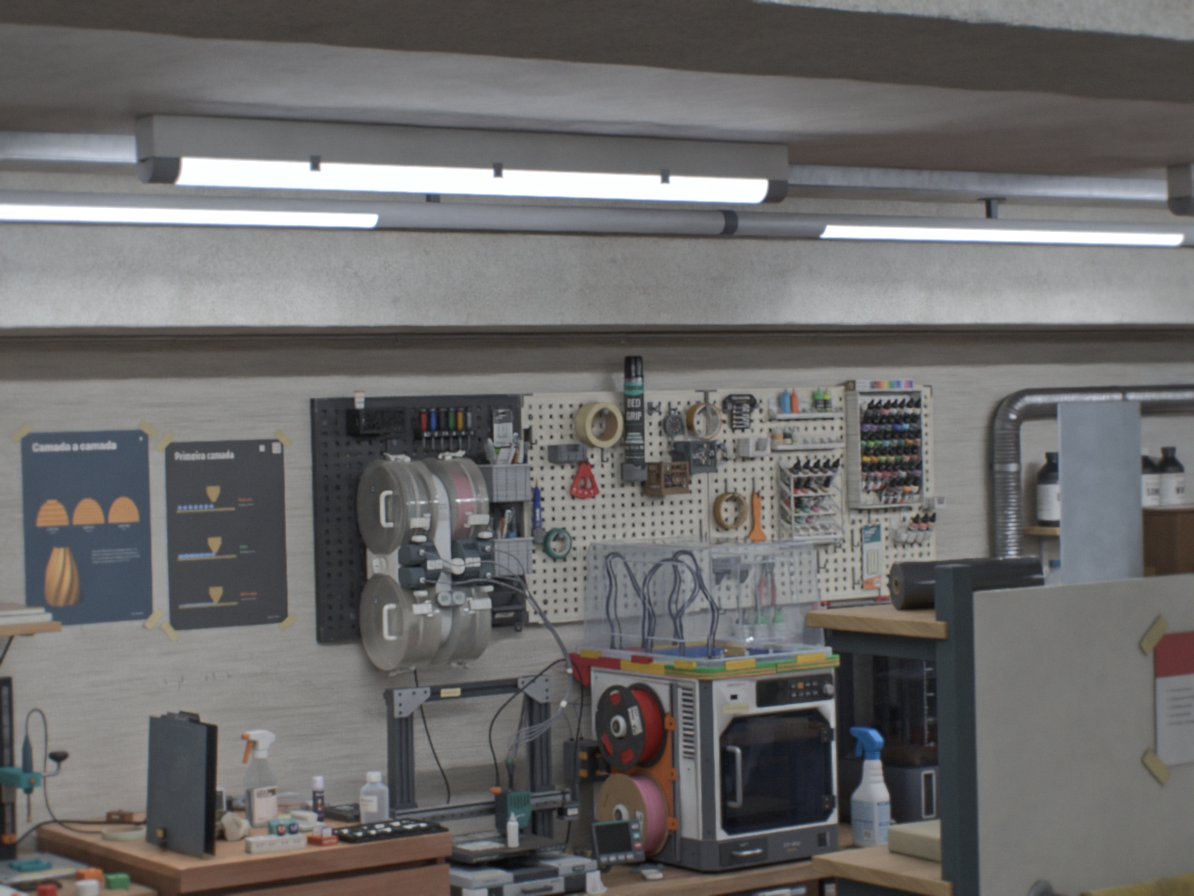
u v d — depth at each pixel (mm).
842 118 4445
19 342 5559
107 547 5680
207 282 5286
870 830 6211
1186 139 4967
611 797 6103
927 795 6428
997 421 7136
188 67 3586
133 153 4448
